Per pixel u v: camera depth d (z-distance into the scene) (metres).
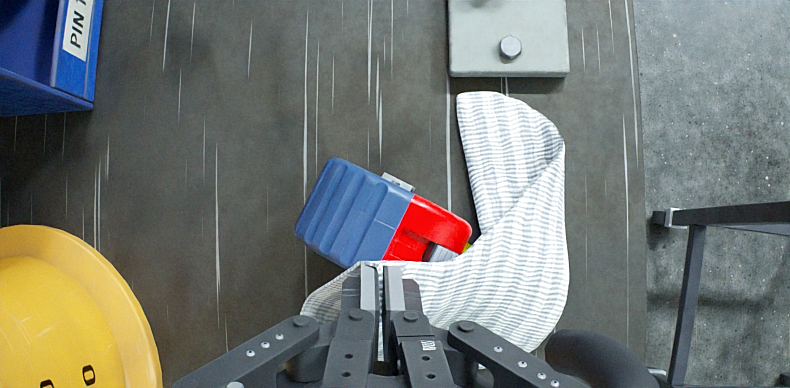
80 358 0.288
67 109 0.335
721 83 1.333
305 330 0.204
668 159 1.319
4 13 0.333
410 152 0.349
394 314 0.225
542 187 0.317
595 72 0.355
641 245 0.350
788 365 1.301
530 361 0.199
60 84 0.302
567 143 0.352
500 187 0.341
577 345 0.076
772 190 1.323
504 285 0.312
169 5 0.350
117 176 0.343
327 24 0.352
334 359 0.183
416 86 0.351
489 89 0.352
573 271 0.348
